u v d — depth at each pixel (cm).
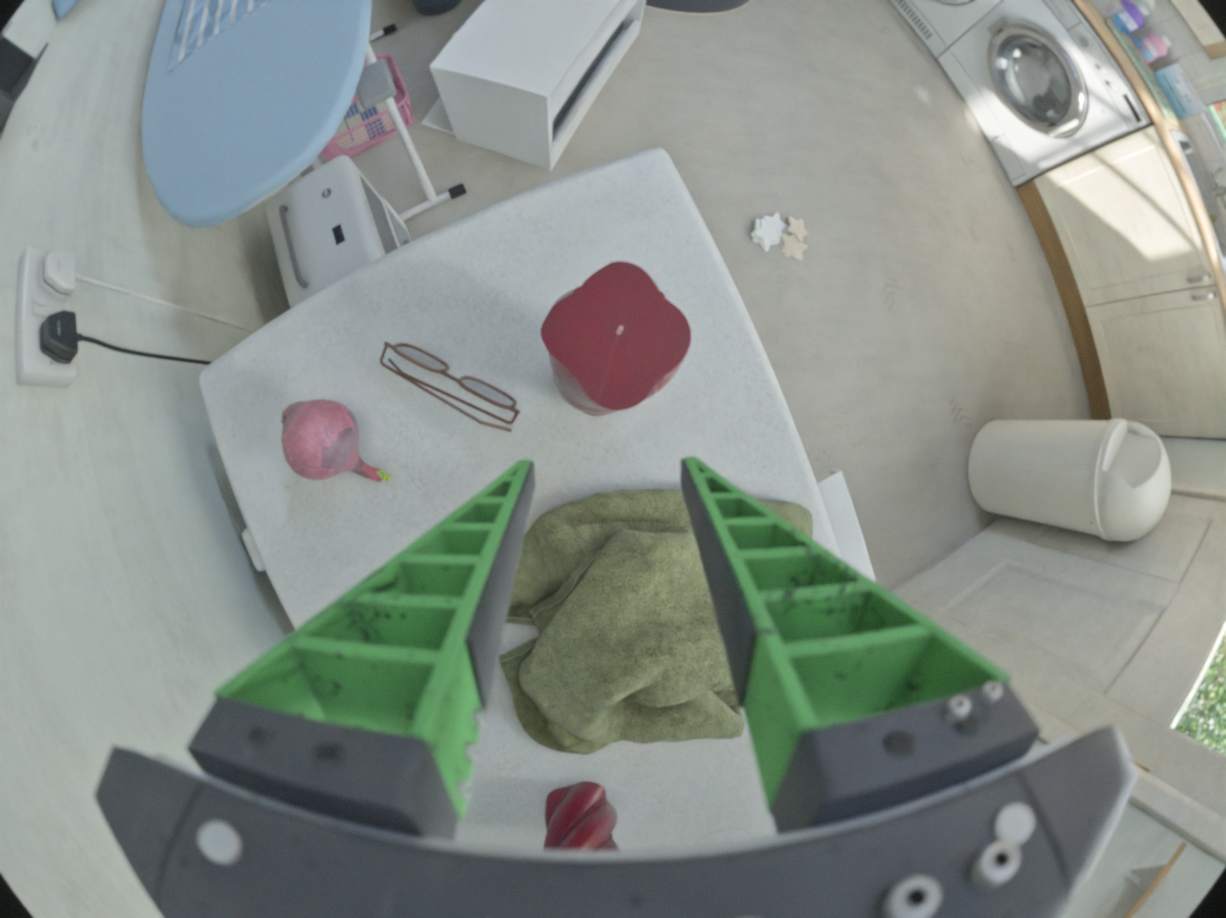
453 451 45.9
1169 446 98.0
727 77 129.6
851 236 134.8
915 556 141.0
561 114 121.0
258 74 38.6
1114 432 84.0
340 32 39.3
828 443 136.8
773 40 130.0
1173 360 90.5
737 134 130.8
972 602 112.9
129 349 39.1
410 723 7.9
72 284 27.5
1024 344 141.9
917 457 139.5
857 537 51.1
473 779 47.5
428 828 5.2
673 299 46.7
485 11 88.2
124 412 39.2
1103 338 123.8
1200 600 47.8
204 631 41.7
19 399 21.7
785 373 134.9
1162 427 103.7
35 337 23.0
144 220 46.6
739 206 131.8
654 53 127.5
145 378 44.4
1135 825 24.9
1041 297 142.1
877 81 133.4
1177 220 65.5
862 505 138.5
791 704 6.4
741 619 8.9
